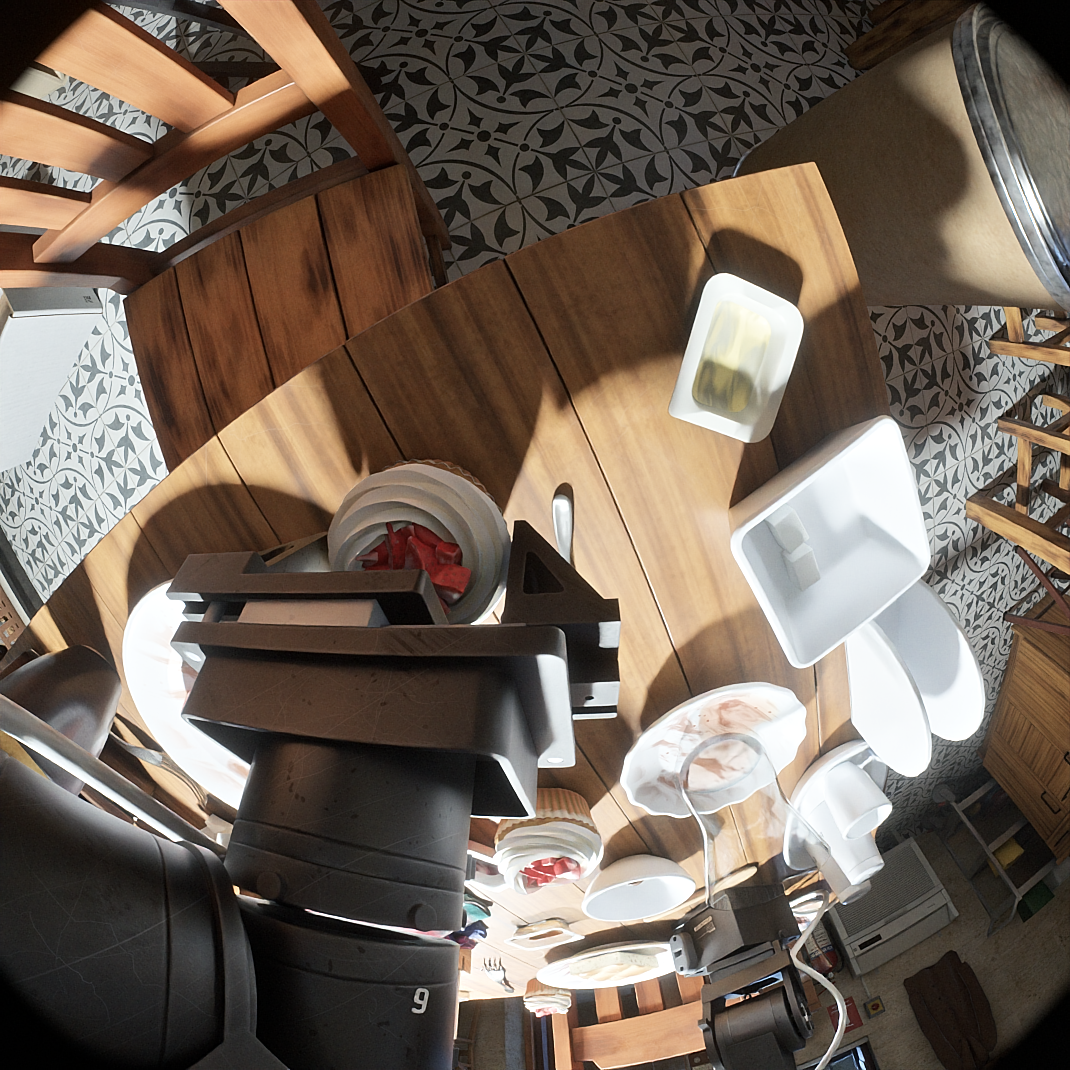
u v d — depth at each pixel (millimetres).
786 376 157
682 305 157
